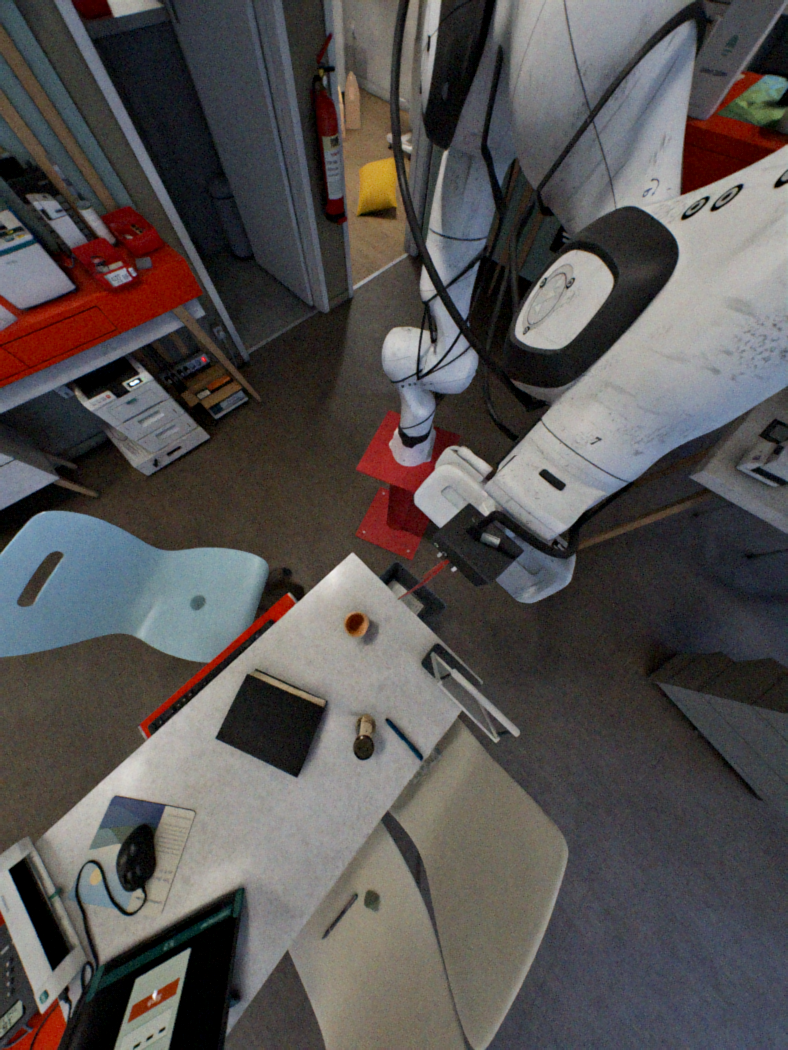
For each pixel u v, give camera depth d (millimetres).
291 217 1784
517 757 1230
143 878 529
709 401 128
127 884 519
